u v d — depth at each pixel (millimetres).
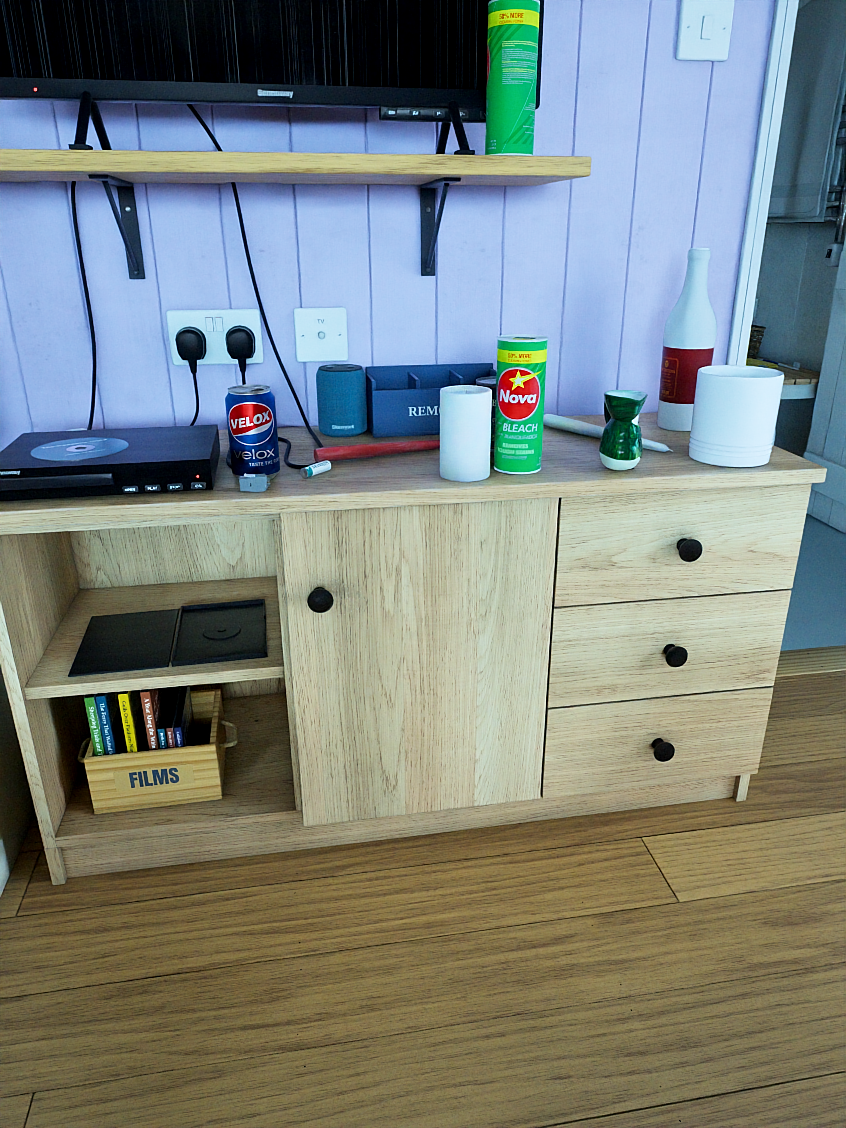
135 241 1233
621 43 1251
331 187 1257
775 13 1265
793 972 1068
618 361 1446
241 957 1092
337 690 1146
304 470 1083
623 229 1358
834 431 2604
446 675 1167
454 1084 929
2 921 1149
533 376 1054
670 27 1254
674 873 1233
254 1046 972
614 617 1179
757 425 1109
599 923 1144
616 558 1142
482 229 1319
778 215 2806
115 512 984
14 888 1207
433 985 1051
